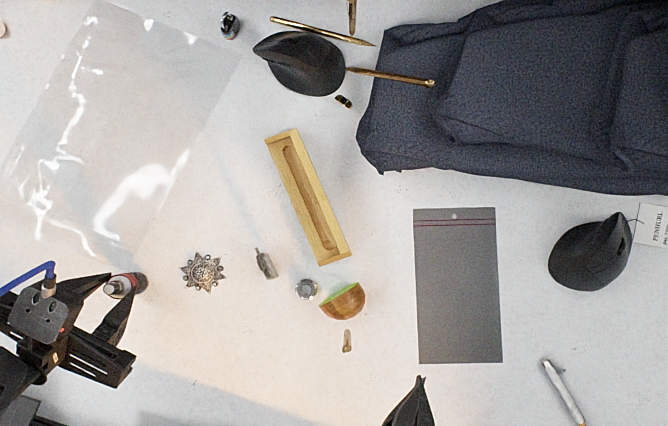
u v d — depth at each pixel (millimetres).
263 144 827
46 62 835
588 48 753
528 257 817
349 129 828
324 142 827
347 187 823
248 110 830
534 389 806
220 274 815
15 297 675
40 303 582
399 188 823
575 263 776
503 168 774
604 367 808
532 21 764
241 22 838
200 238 820
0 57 836
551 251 811
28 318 587
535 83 753
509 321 812
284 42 785
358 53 835
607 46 754
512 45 762
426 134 780
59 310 580
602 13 760
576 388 806
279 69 815
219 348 811
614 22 758
